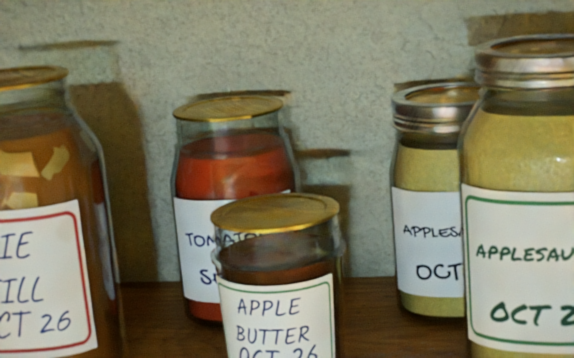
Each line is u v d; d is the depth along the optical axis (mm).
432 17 827
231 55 855
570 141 626
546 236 635
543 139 630
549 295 643
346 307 826
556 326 646
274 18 843
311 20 840
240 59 854
